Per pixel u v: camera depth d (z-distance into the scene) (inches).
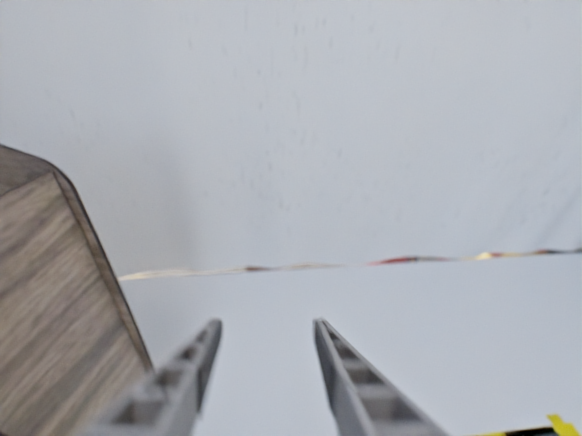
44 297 7.28
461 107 15.28
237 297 18.19
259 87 13.31
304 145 15.42
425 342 16.49
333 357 3.57
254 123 14.31
